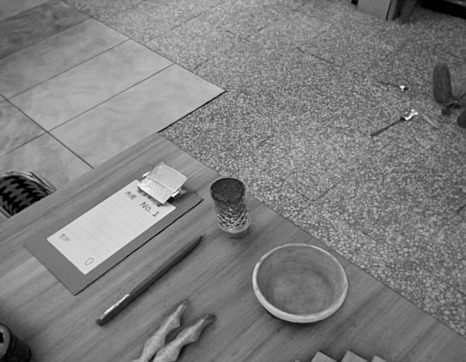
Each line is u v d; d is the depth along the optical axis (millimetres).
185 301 413
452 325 1076
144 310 424
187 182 520
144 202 504
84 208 507
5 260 474
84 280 448
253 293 424
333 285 387
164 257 458
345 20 1932
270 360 385
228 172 1444
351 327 396
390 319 398
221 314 414
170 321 400
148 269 451
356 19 1929
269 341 395
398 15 1899
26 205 1353
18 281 457
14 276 461
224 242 463
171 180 504
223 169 1454
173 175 505
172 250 463
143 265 455
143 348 388
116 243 472
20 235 493
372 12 1923
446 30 1818
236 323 408
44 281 454
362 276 426
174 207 496
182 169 534
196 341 401
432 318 396
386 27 1871
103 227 487
